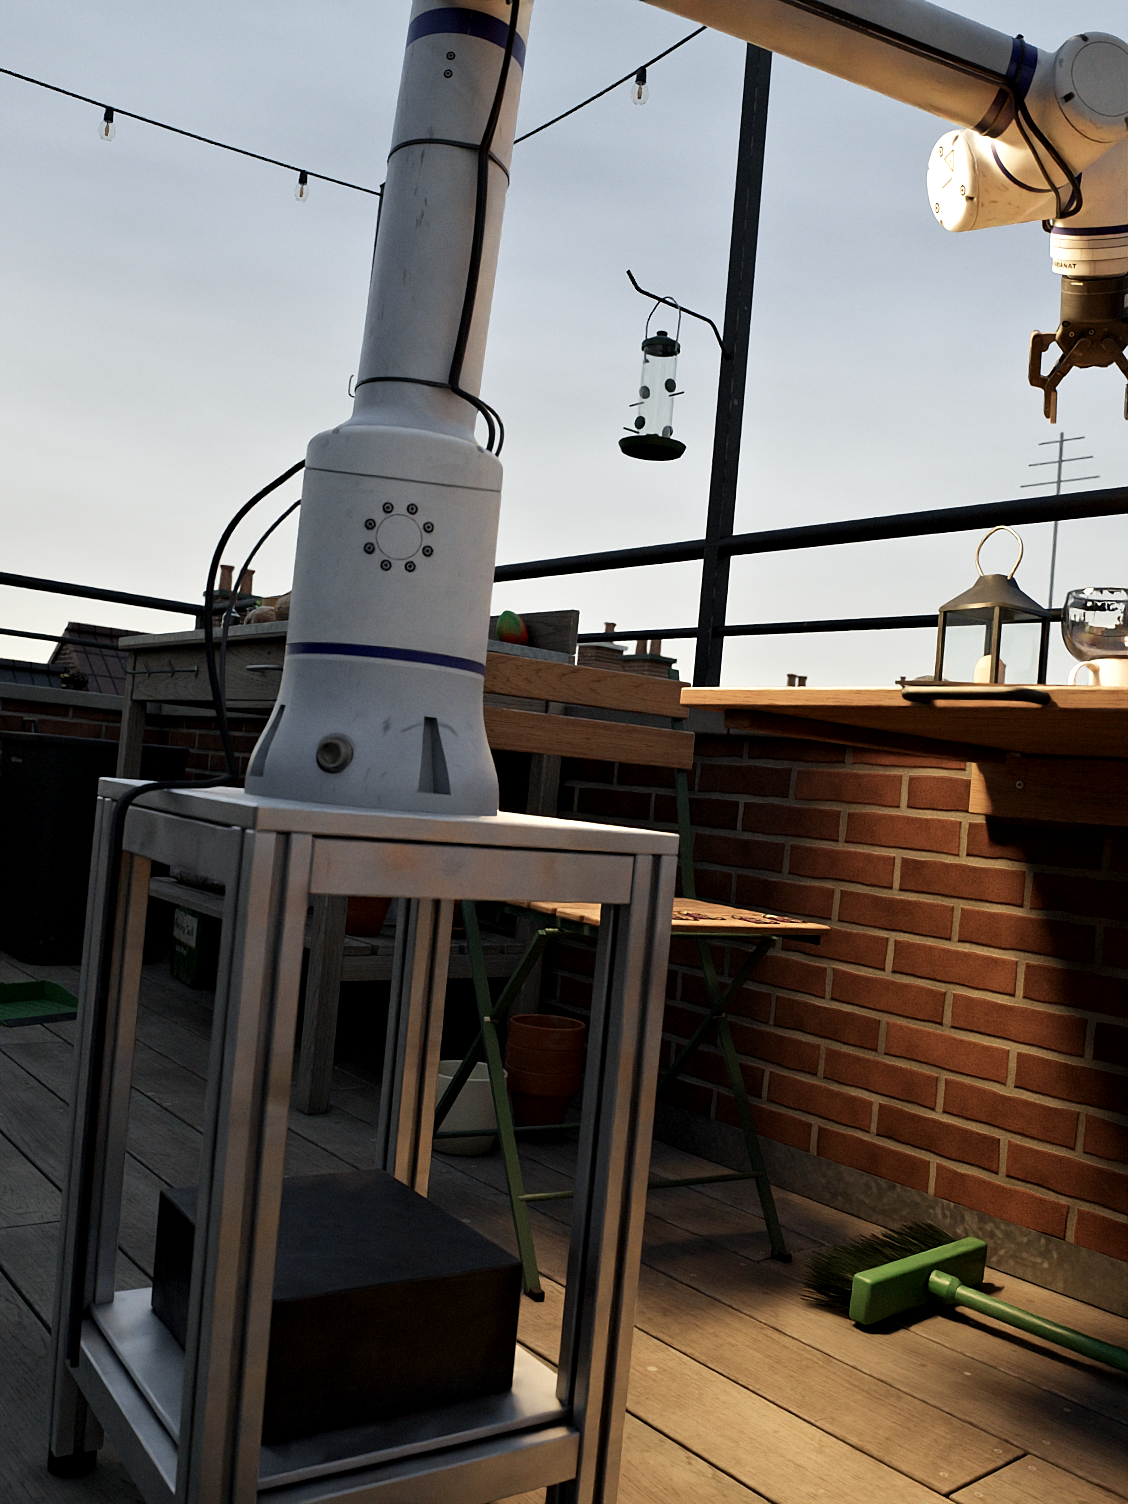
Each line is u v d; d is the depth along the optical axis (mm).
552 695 1898
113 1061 1042
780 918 1698
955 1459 1196
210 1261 765
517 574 3022
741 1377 1342
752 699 1341
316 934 2242
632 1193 942
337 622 941
